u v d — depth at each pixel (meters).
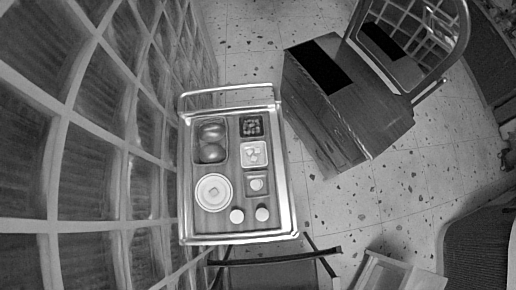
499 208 1.028
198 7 1.100
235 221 0.610
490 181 1.512
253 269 0.926
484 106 1.828
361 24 0.875
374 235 1.372
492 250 0.722
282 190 0.694
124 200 0.394
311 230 1.385
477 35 1.597
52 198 0.192
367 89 0.944
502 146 1.667
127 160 0.428
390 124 0.887
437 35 0.552
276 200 0.677
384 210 1.432
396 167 1.544
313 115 1.134
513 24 1.067
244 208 0.666
